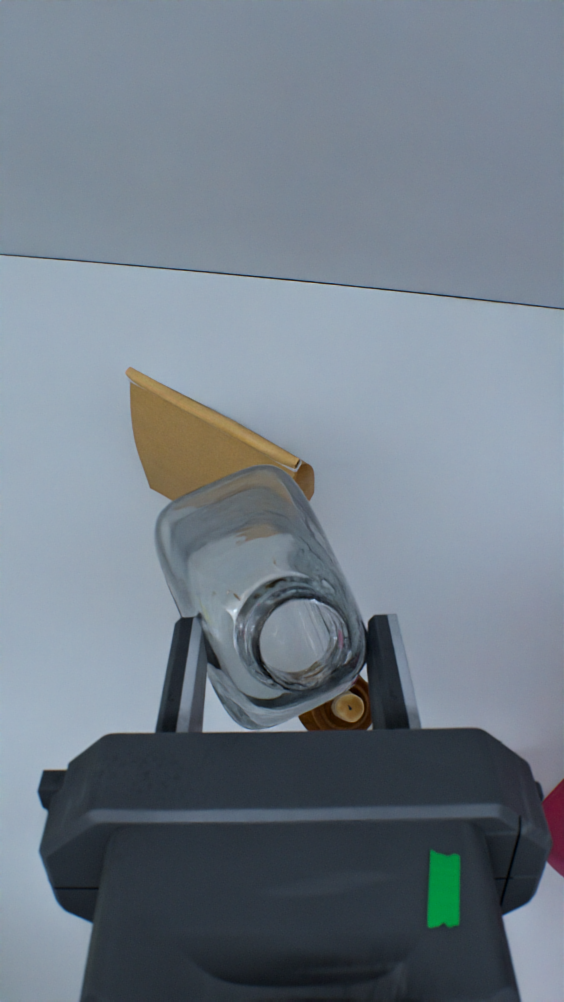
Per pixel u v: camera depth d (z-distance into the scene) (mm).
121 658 645
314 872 165
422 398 691
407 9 411
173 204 618
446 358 698
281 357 700
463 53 436
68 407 692
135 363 700
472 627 648
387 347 701
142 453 591
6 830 617
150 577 659
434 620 650
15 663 645
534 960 593
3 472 680
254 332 705
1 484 677
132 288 715
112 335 706
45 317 710
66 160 575
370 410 689
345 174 558
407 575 658
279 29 435
